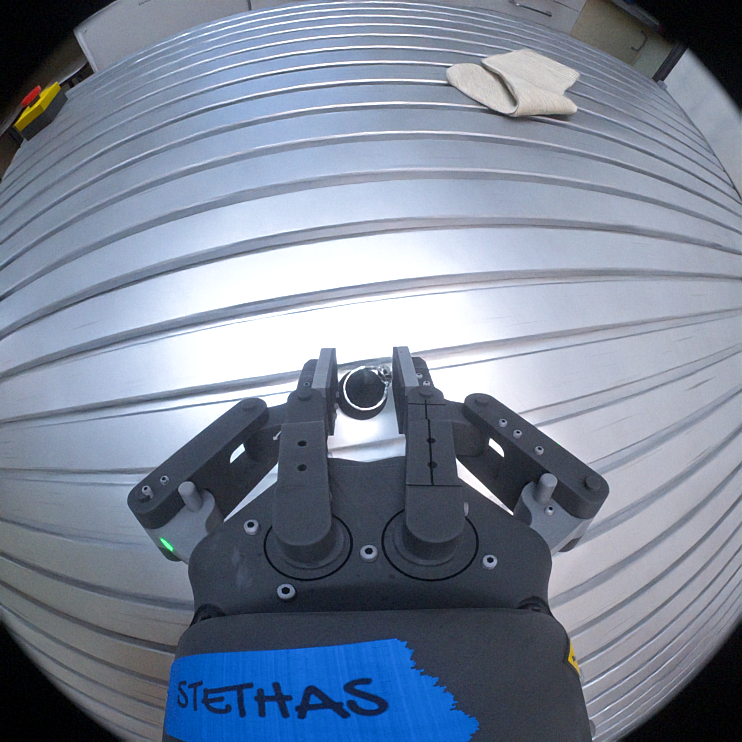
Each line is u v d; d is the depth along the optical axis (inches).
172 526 2.89
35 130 8.15
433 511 2.55
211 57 9.16
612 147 9.16
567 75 9.59
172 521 2.95
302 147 8.32
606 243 8.03
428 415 4.19
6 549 5.01
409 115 8.46
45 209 7.57
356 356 6.99
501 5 21.82
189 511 3.10
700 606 5.83
